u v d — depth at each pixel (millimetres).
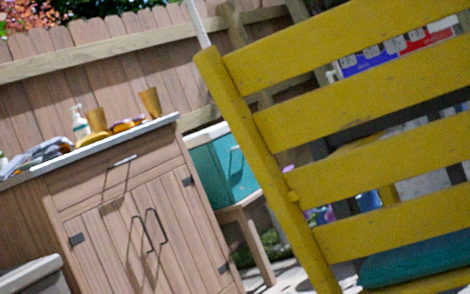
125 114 3920
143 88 4100
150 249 2821
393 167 1117
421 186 2643
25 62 3391
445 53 1012
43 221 2484
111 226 2691
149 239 2776
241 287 3200
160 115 3135
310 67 1101
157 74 4235
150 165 2962
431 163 1090
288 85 5340
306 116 1137
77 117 3261
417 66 1037
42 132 3413
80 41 3794
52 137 3456
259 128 1177
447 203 1106
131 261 2720
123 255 2696
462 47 999
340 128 1124
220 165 3319
